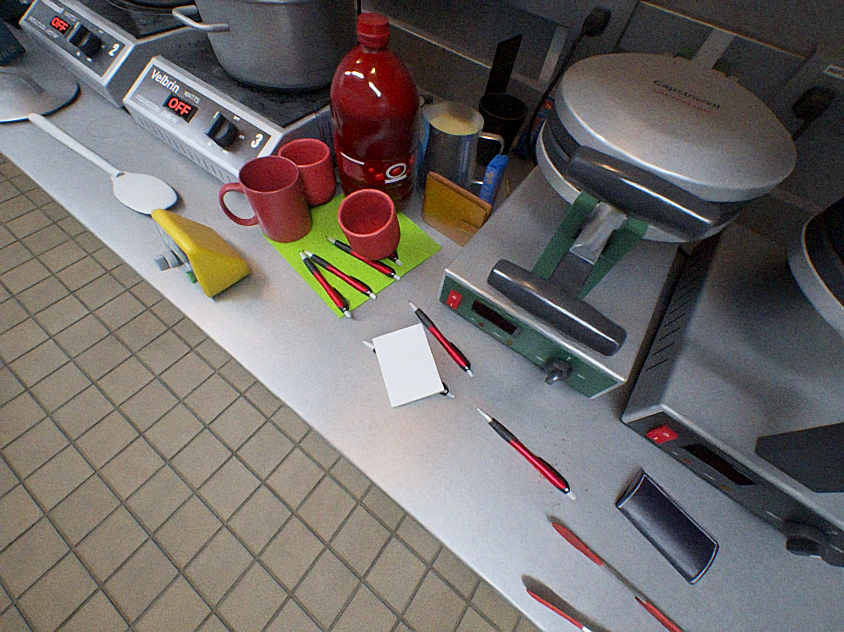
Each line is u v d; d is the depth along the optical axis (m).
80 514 1.031
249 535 1.046
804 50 0.448
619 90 0.310
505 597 0.324
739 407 0.356
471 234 0.513
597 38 0.531
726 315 0.420
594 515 0.368
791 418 0.356
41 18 0.655
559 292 0.224
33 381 1.213
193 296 0.456
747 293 0.443
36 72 0.659
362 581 1.018
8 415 1.149
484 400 0.422
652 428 0.379
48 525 1.010
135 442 1.146
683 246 0.608
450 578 1.042
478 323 0.445
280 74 0.526
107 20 0.621
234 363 1.321
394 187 0.503
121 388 1.231
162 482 1.095
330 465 1.170
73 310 1.366
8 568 0.952
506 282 0.231
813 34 0.435
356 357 0.434
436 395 0.419
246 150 0.509
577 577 0.337
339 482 1.148
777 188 0.558
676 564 0.345
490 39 0.664
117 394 1.219
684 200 0.180
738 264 0.470
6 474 1.064
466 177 0.552
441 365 0.441
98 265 1.485
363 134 0.424
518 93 0.679
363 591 1.005
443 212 0.525
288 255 0.504
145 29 0.611
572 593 0.330
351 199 0.453
